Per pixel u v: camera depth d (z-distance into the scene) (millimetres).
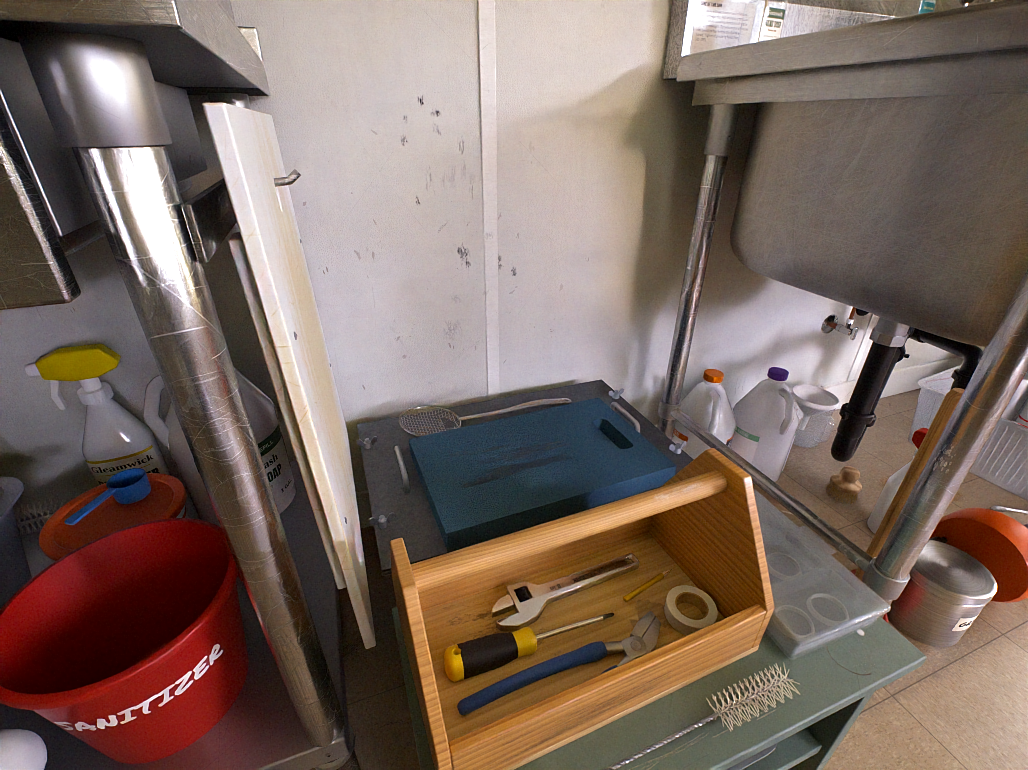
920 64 547
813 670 525
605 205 972
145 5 191
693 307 1009
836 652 543
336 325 892
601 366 1161
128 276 259
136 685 415
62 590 504
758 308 1260
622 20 825
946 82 528
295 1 665
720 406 1117
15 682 427
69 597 510
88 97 216
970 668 826
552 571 631
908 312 636
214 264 777
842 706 501
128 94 224
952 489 609
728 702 477
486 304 975
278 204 473
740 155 1030
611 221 994
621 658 528
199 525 552
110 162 232
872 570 713
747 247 854
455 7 733
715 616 553
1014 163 504
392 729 743
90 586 528
